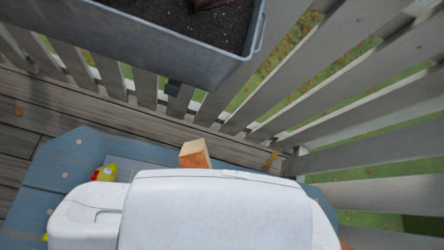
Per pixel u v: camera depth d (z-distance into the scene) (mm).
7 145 1091
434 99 661
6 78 1165
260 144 1406
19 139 1109
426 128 631
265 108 910
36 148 1117
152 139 1265
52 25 363
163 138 1275
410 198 615
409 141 665
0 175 1054
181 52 340
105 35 350
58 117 1175
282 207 80
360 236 720
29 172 472
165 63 385
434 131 609
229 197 78
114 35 343
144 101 1147
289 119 948
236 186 81
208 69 367
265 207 79
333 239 166
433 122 618
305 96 780
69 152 499
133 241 75
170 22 339
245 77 747
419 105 702
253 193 80
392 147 709
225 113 1195
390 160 704
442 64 530
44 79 1207
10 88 1158
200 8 328
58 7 313
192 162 238
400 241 606
